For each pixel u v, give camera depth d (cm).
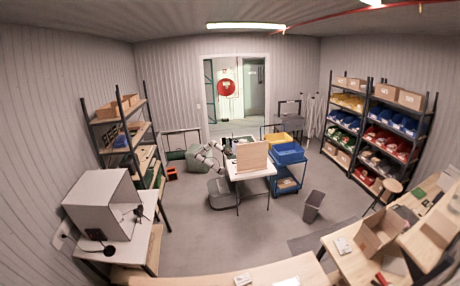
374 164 227.7
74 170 135.4
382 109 234.9
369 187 240.0
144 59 332.7
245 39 353.6
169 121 394.1
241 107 621.8
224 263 169.7
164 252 180.8
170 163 378.2
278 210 243.1
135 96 229.6
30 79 82.0
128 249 111.6
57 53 112.5
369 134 244.5
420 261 32.7
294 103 430.7
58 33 108.3
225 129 548.1
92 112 181.5
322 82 405.4
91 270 111.3
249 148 210.4
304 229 204.9
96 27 148.7
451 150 118.2
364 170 270.2
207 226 222.8
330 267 146.0
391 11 105.9
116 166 228.9
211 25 235.1
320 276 82.0
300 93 401.2
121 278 126.6
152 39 320.9
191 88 375.4
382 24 157.9
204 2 143.3
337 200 244.0
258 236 203.6
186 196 280.8
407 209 102.5
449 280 22.9
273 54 376.0
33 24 72.0
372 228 101.5
